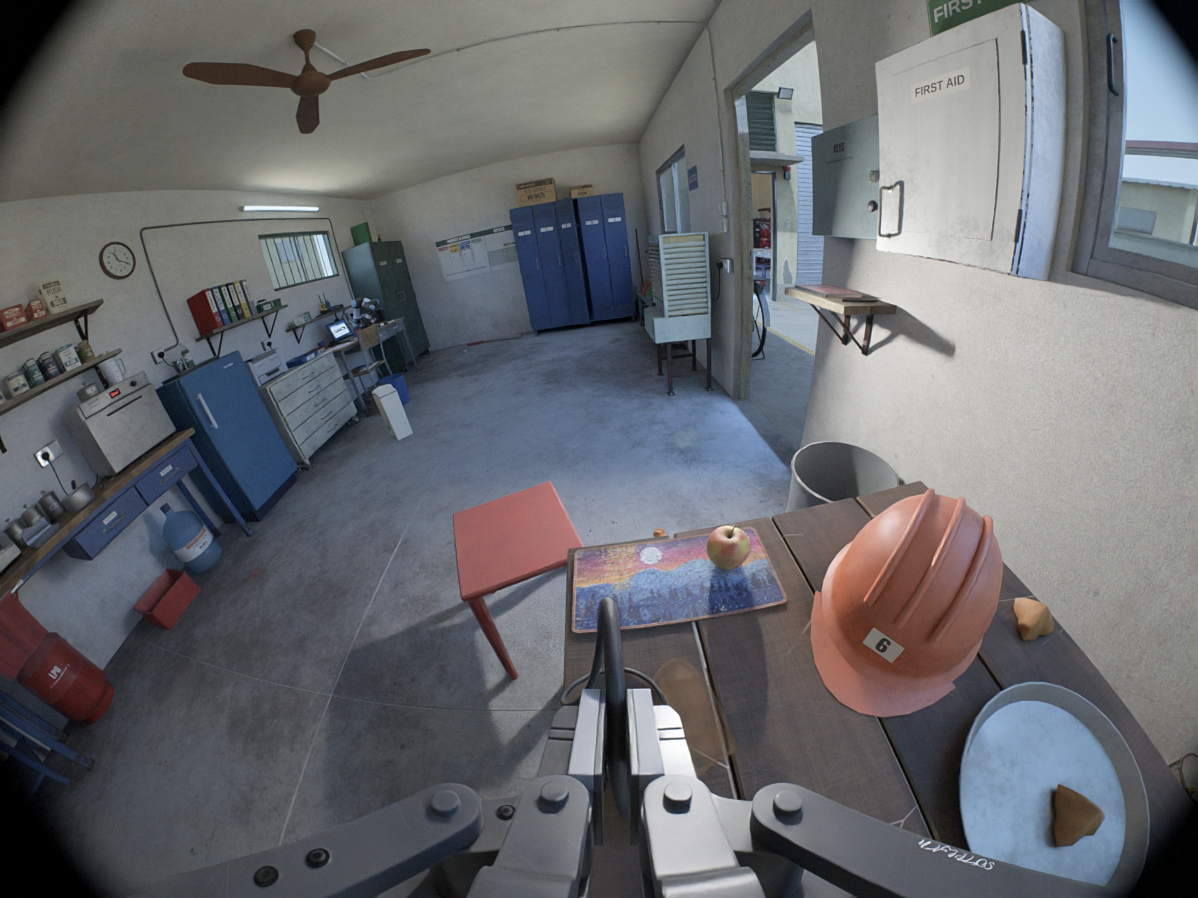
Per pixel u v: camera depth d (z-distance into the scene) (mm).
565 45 1513
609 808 233
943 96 371
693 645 376
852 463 1097
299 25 689
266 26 597
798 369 2866
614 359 3578
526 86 2001
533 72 1802
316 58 947
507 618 1205
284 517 1850
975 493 655
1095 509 337
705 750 270
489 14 1083
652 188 3796
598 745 61
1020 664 230
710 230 2298
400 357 4288
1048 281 388
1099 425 329
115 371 948
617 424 2389
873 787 198
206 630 1052
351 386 3725
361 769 695
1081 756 115
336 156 2201
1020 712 188
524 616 1209
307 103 1024
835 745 244
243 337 2163
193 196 1459
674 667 356
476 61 1505
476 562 893
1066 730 144
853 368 1132
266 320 2422
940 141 428
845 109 773
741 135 1593
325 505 1933
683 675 344
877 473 1009
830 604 375
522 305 5071
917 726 230
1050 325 406
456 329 5158
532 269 4414
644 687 340
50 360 595
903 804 174
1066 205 299
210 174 1407
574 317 4772
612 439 2229
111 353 956
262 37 639
